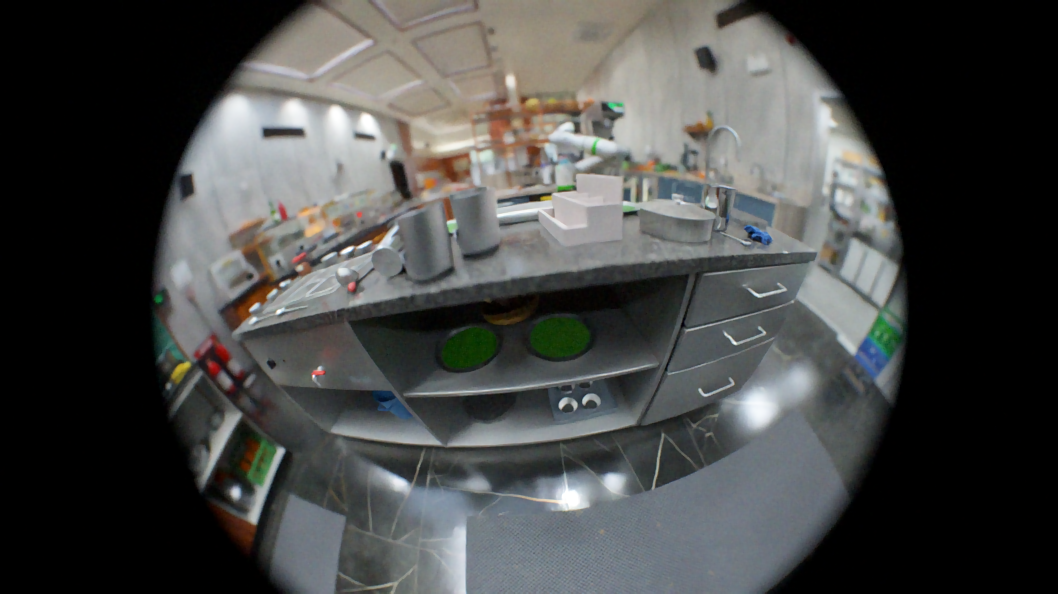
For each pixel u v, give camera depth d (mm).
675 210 465
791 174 1050
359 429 936
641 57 2377
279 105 1440
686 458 746
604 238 504
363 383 610
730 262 404
